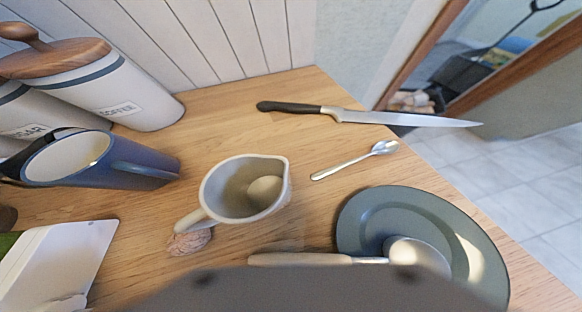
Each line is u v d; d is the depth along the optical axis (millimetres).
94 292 150
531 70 815
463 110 1161
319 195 190
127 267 160
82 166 173
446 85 1279
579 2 1342
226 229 175
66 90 178
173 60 286
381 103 663
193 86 347
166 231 178
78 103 198
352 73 461
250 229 173
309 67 380
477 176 1028
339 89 317
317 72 363
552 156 1074
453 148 1167
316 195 191
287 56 343
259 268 52
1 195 223
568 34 678
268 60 339
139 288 149
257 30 282
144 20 226
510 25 1715
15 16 191
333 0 276
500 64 1040
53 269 133
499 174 1026
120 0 203
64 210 202
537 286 131
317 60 384
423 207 164
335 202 184
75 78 172
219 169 129
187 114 304
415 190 172
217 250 163
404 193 172
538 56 773
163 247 169
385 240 148
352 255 142
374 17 324
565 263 747
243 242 166
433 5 336
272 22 274
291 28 292
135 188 184
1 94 186
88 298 147
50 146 151
